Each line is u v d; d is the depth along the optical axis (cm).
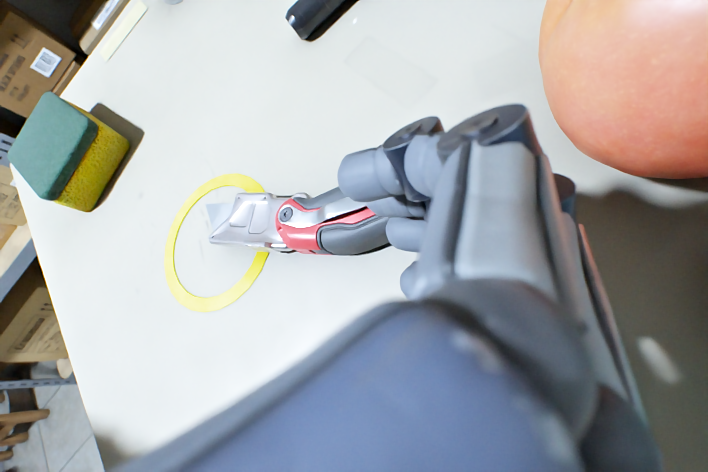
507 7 17.0
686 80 7.5
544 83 11.2
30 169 26.8
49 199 25.3
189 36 28.3
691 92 7.6
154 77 28.9
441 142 5.6
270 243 17.5
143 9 32.7
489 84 16.4
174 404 19.3
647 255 12.2
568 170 14.0
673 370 11.2
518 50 16.2
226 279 20.1
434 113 17.2
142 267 23.4
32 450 164.8
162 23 30.7
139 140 27.5
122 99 30.2
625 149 9.5
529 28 16.2
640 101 8.3
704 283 11.4
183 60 27.8
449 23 18.1
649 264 12.1
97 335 23.6
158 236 23.5
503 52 16.5
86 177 26.3
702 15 6.9
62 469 153.1
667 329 11.5
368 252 16.7
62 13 115.6
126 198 26.2
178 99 26.7
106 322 23.5
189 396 19.0
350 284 16.7
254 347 18.1
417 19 19.1
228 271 20.1
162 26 30.5
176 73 27.7
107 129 26.4
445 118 16.9
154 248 23.4
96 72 33.6
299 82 21.7
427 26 18.7
